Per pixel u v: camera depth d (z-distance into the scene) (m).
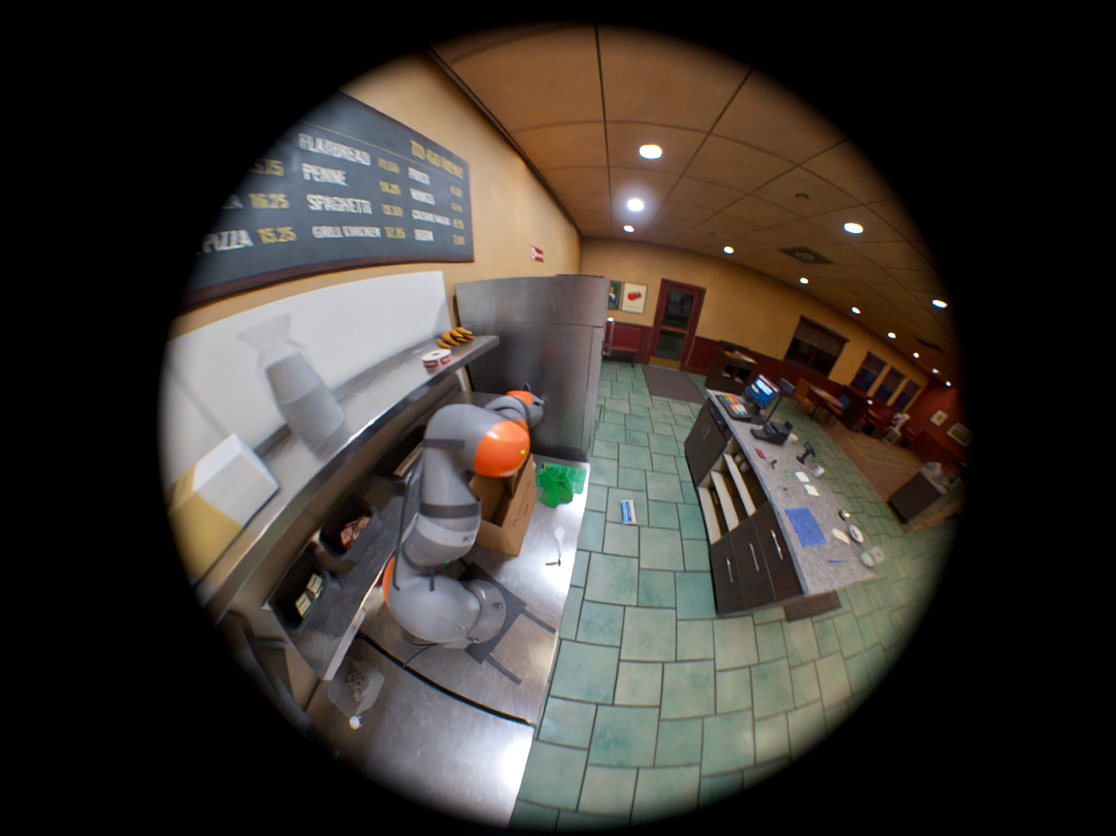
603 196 1.500
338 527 0.360
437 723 0.231
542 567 0.739
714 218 1.419
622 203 1.623
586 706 0.655
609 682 0.778
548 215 1.590
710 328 4.002
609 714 0.605
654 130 0.485
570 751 0.419
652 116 0.389
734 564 1.060
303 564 0.240
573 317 0.780
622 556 1.535
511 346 0.915
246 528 0.101
